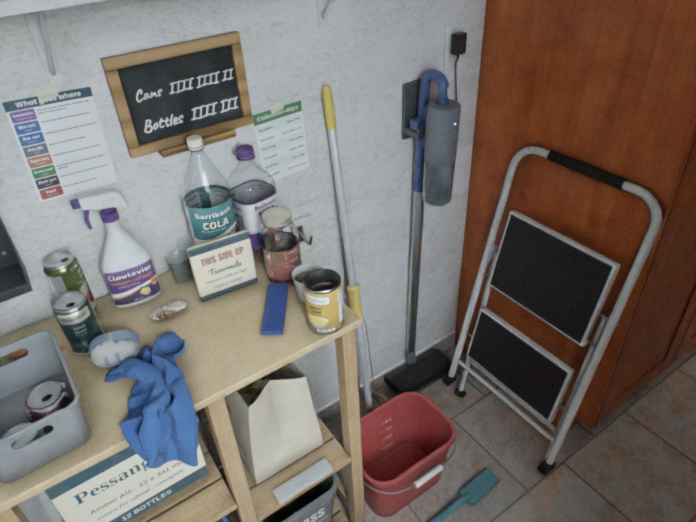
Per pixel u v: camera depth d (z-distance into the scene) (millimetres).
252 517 1228
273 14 1151
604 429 1852
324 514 1490
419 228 1670
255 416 1198
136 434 888
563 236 1469
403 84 1432
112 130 1073
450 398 1998
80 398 971
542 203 1558
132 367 966
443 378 1933
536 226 1523
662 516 1596
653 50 1150
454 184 1756
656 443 1795
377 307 1823
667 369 2048
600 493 1666
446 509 1607
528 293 1582
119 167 1115
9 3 713
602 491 1671
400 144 1536
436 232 1818
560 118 1405
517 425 1885
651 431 1835
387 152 1522
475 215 1822
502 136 1594
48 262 1062
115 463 1043
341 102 1355
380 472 1764
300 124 1314
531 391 1634
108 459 1028
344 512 1666
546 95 1415
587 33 1260
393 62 1390
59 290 1067
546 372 1576
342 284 1669
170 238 1257
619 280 1431
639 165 1269
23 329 1134
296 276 1161
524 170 1570
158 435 880
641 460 1748
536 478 1719
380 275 1754
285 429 1305
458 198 1801
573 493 1671
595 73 1279
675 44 1109
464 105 1613
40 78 963
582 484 1693
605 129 1309
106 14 976
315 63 1262
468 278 1980
